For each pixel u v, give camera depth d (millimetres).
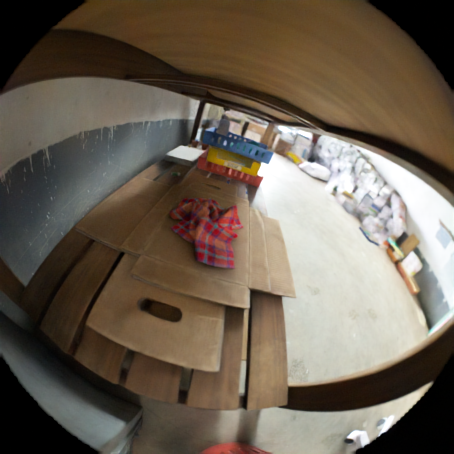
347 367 349
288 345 436
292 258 821
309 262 836
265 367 211
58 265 212
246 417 211
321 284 720
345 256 1019
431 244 863
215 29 75
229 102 720
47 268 189
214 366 194
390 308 665
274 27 54
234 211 449
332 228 1337
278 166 2666
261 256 426
